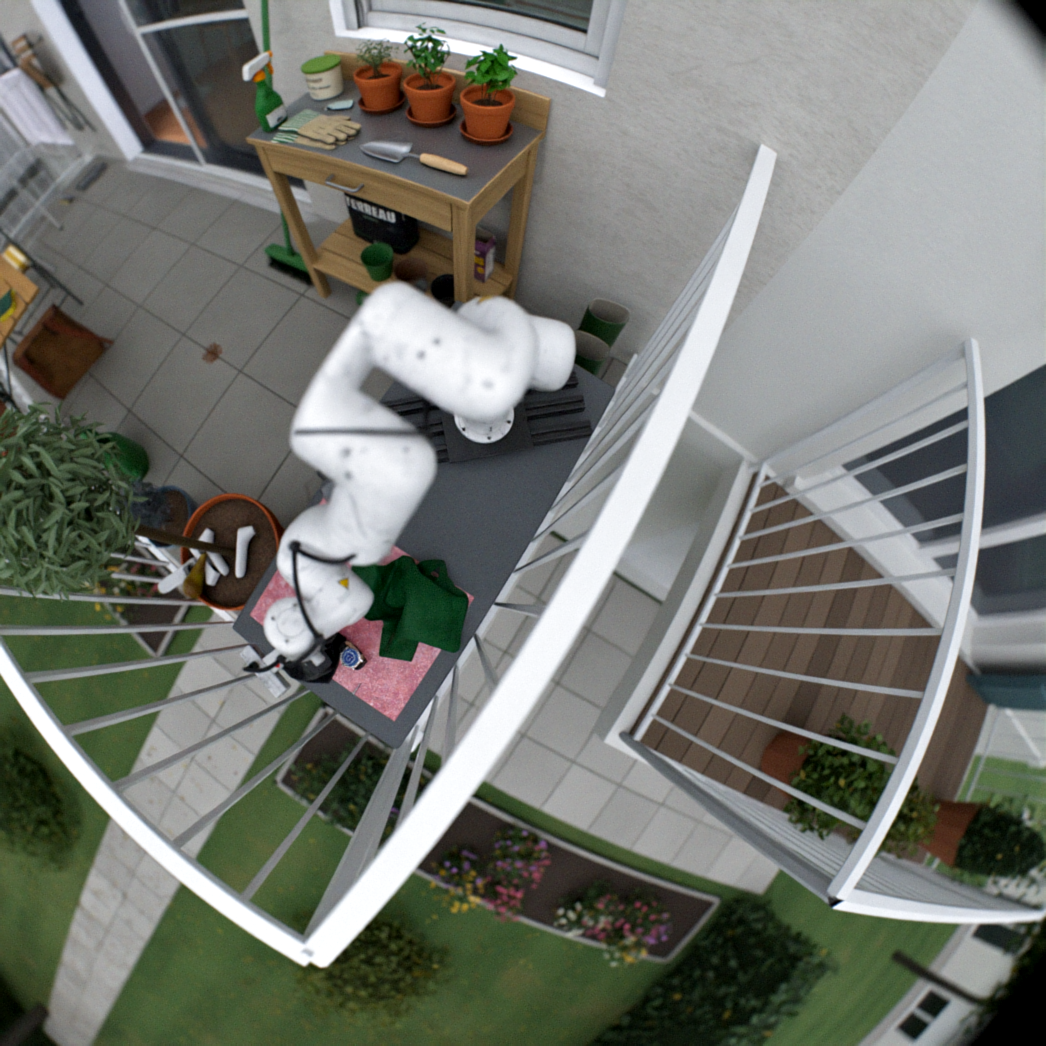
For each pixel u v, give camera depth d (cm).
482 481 97.6
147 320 170.4
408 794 57.3
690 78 57.6
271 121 88.0
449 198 83.9
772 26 36.6
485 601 92.4
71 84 129.4
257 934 34.7
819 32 31.5
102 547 53.4
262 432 157.3
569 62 73.9
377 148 87.0
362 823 70.3
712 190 79.5
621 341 151.6
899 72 26.4
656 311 127.8
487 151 86.8
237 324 167.7
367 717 87.4
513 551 94.5
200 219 183.4
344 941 35.0
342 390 40.2
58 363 147.8
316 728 101.8
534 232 128.0
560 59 74.2
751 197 56.1
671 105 66.1
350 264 147.5
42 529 47.6
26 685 40.7
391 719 87.3
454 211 88.4
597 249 119.8
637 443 46.9
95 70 129.5
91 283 178.4
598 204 104.2
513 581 135.9
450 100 83.6
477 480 97.7
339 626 57.9
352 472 39.8
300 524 52.6
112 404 161.7
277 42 89.5
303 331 166.0
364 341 39.7
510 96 78.3
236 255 176.3
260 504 120.9
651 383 74.0
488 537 95.1
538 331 55.3
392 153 86.5
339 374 39.5
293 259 160.7
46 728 39.5
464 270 107.0
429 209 91.8
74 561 54.7
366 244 150.0
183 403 160.6
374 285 145.2
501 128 83.5
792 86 45.2
